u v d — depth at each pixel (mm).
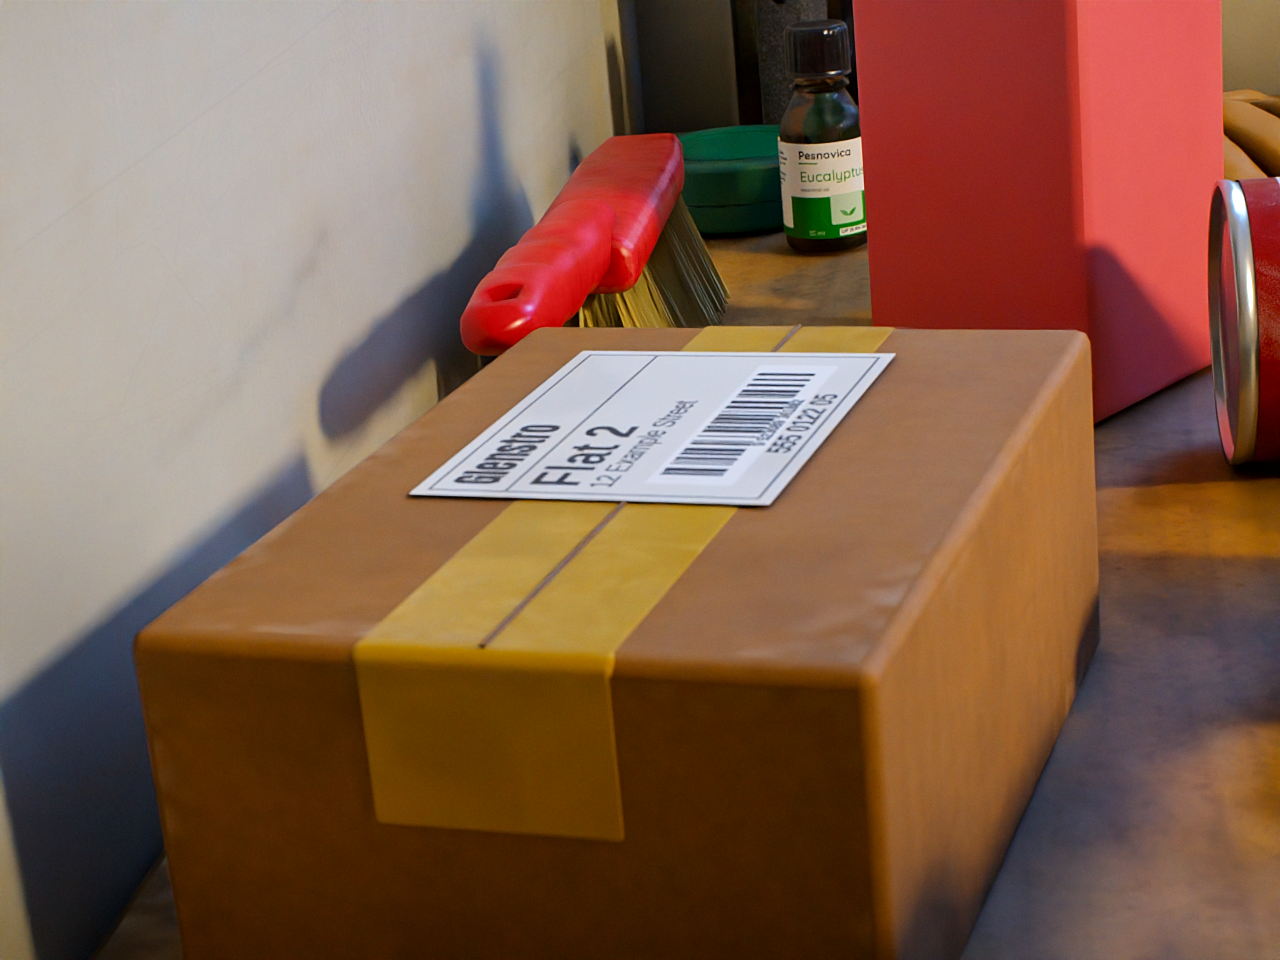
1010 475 479
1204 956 448
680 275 841
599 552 449
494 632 417
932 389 523
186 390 560
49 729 478
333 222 678
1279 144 930
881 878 401
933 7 716
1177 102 730
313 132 663
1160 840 490
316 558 461
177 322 556
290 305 638
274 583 451
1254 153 937
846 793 397
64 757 485
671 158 847
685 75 1192
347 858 434
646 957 420
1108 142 706
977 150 721
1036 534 504
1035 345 546
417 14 777
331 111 680
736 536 452
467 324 628
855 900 403
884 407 515
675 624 415
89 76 510
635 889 416
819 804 399
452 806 422
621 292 758
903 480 472
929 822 425
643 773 408
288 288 637
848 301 882
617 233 742
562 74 1004
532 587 436
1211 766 518
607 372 553
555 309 647
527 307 628
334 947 441
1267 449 663
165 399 547
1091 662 573
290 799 433
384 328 726
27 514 472
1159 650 575
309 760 429
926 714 421
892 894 404
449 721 417
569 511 471
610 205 774
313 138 663
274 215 627
